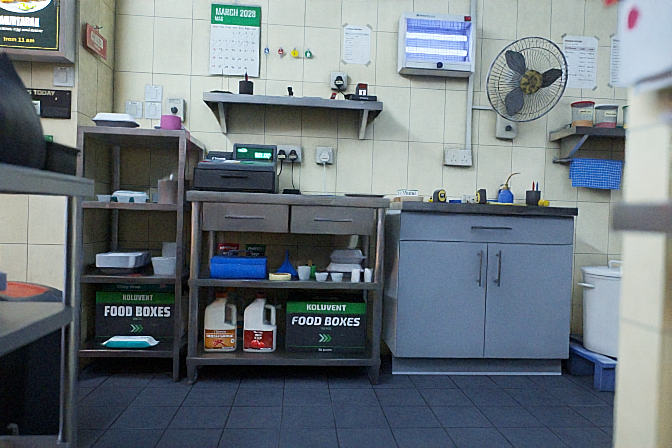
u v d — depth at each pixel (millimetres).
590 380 2355
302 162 2620
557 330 2352
